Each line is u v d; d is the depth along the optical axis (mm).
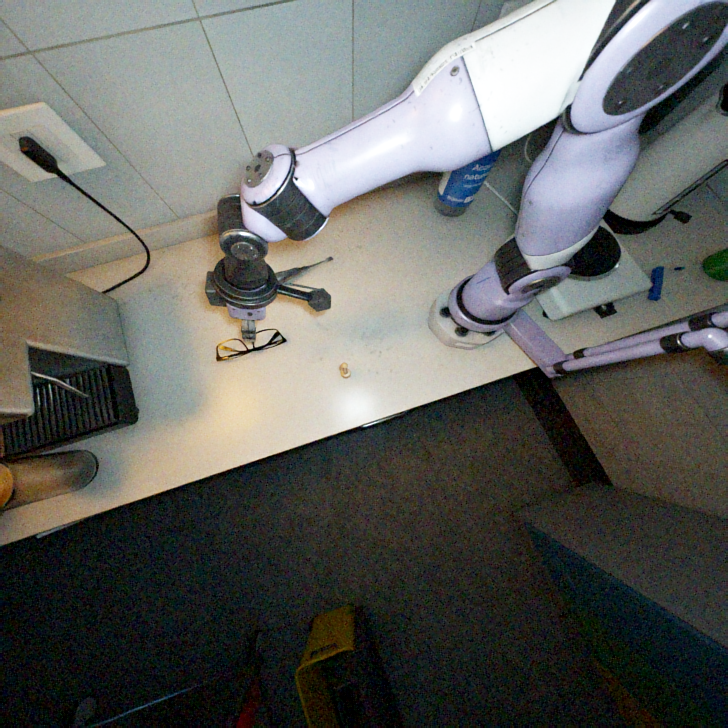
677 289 547
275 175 155
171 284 550
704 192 620
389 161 150
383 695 912
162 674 1102
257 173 160
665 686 714
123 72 320
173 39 308
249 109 395
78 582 1183
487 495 1270
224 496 1269
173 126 386
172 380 500
